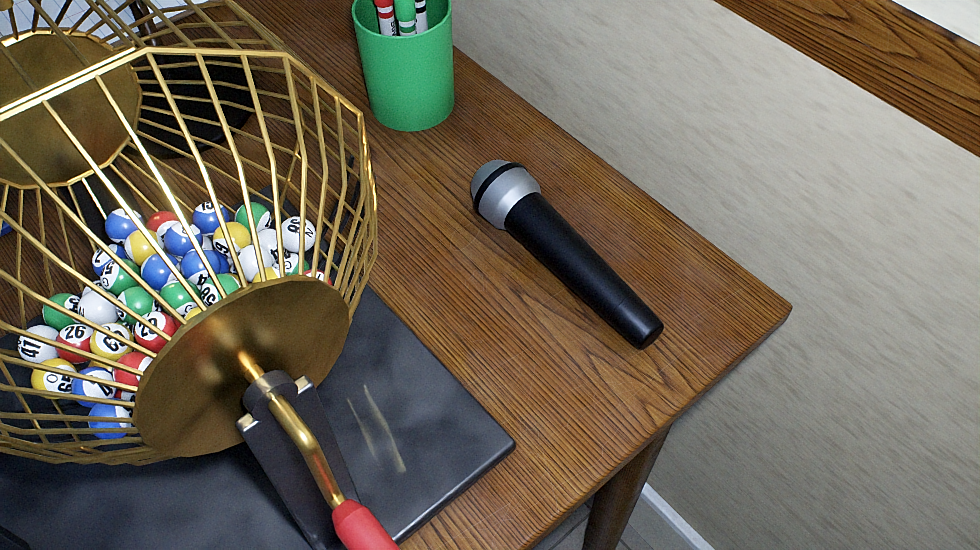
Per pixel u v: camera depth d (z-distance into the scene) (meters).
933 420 0.615
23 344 0.423
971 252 0.507
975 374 0.558
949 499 0.650
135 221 0.283
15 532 0.479
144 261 0.445
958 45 0.435
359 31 0.625
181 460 0.505
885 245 0.558
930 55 0.450
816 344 0.673
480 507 0.497
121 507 0.487
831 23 0.488
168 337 0.297
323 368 0.377
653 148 0.699
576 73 0.727
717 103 0.609
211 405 0.335
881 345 0.614
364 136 0.399
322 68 0.741
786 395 0.747
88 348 0.424
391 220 0.634
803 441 0.766
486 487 0.505
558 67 0.743
